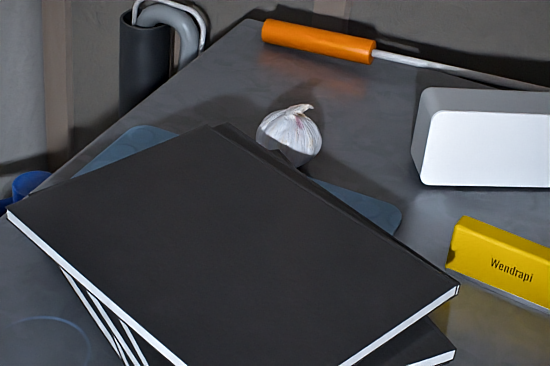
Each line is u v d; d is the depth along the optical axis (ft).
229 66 3.016
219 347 1.725
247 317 1.797
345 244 2.006
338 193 2.477
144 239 1.958
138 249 1.930
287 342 1.751
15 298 2.061
